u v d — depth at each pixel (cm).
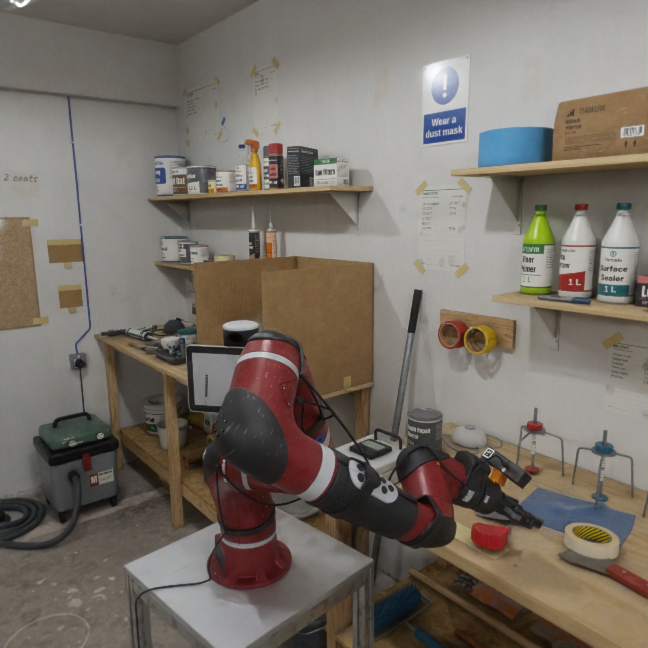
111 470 304.9
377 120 219.7
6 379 315.7
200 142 332.5
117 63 320.5
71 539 280.9
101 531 287.6
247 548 134.9
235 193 266.6
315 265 259.9
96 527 291.3
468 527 139.9
